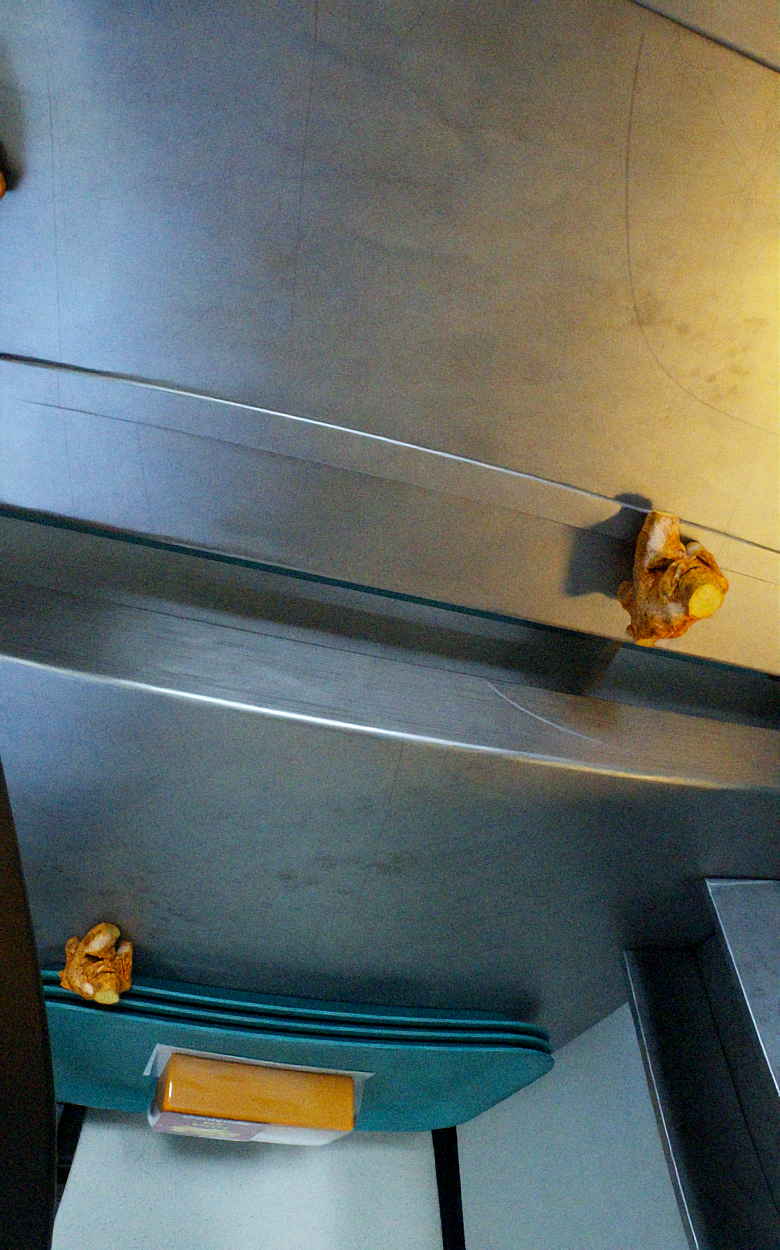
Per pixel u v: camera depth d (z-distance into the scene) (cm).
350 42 14.3
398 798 24.2
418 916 30.2
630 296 18.7
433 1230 53.8
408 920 30.4
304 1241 50.5
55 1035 37.4
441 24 14.2
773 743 27.9
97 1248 46.5
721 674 33.0
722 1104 28.0
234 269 17.9
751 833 27.4
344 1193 54.7
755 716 31.0
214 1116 36.1
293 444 21.2
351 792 23.9
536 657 29.5
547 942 32.8
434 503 23.0
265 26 14.0
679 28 14.2
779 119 15.5
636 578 23.4
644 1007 31.4
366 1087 44.3
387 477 22.0
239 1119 36.5
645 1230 32.4
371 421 21.1
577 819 25.6
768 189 16.6
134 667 21.0
